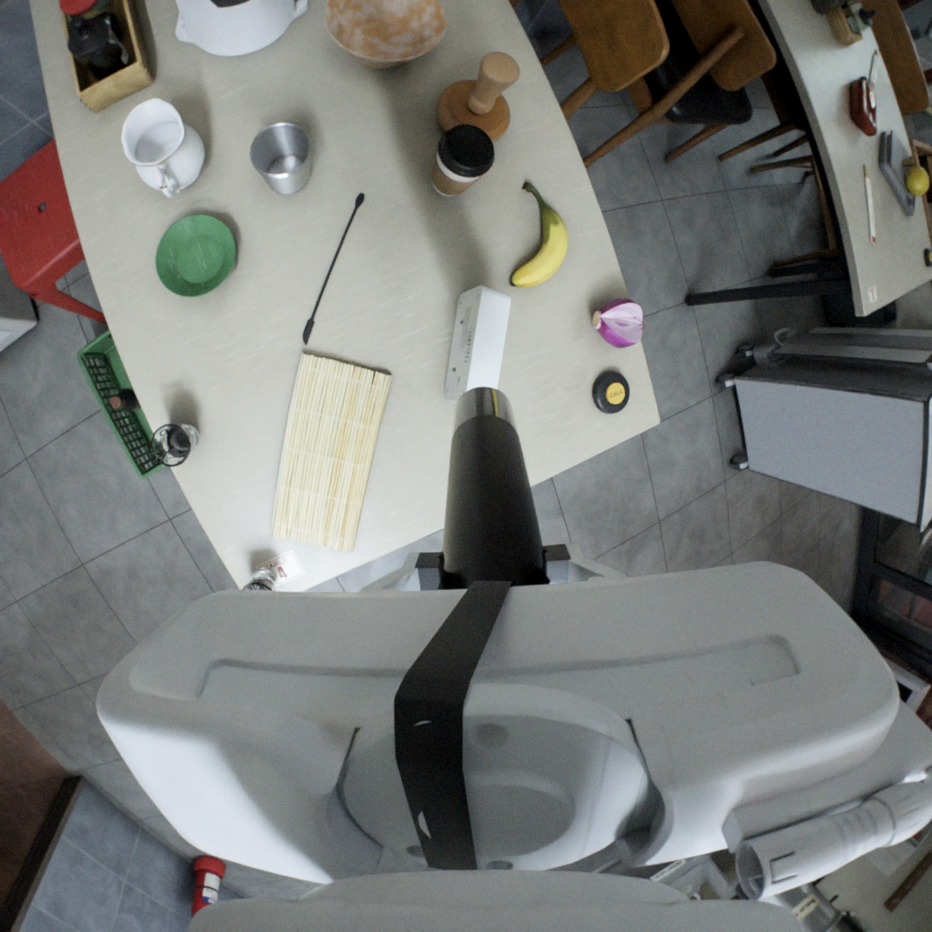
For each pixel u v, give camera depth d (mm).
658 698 78
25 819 1183
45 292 635
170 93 368
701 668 84
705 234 1430
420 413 566
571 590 119
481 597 114
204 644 101
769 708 65
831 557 2199
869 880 1615
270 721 64
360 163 467
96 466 1066
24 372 927
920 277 864
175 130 366
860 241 741
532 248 552
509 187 522
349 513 559
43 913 660
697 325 1508
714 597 105
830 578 2260
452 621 97
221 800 64
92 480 1070
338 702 85
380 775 68
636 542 1657
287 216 461
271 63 395
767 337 1628
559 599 115
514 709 63
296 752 62
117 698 68
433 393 564
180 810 68
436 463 587
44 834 915
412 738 64
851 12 540
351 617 114
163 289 439
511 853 71
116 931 854
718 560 1835
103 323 951
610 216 1316
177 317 453
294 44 394
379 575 1396
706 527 1757
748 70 584
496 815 67
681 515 1695
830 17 565
